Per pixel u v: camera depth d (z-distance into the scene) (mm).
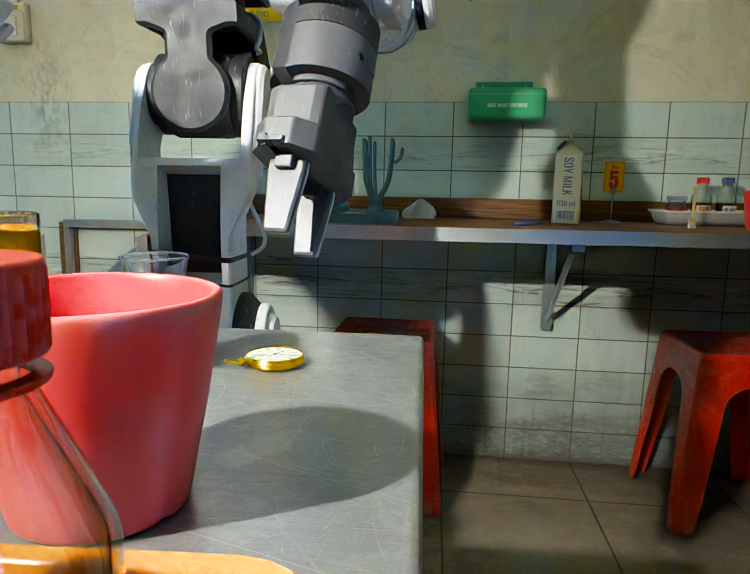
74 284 308
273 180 498
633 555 1486
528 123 1832
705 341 1671
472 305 1940
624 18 1755
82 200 2041
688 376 1593
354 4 526
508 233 1476
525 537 1555
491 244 1902
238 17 798
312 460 328
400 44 804
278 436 358
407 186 1905
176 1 787
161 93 814
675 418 1920
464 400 1993
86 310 311
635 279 1867
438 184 1893
